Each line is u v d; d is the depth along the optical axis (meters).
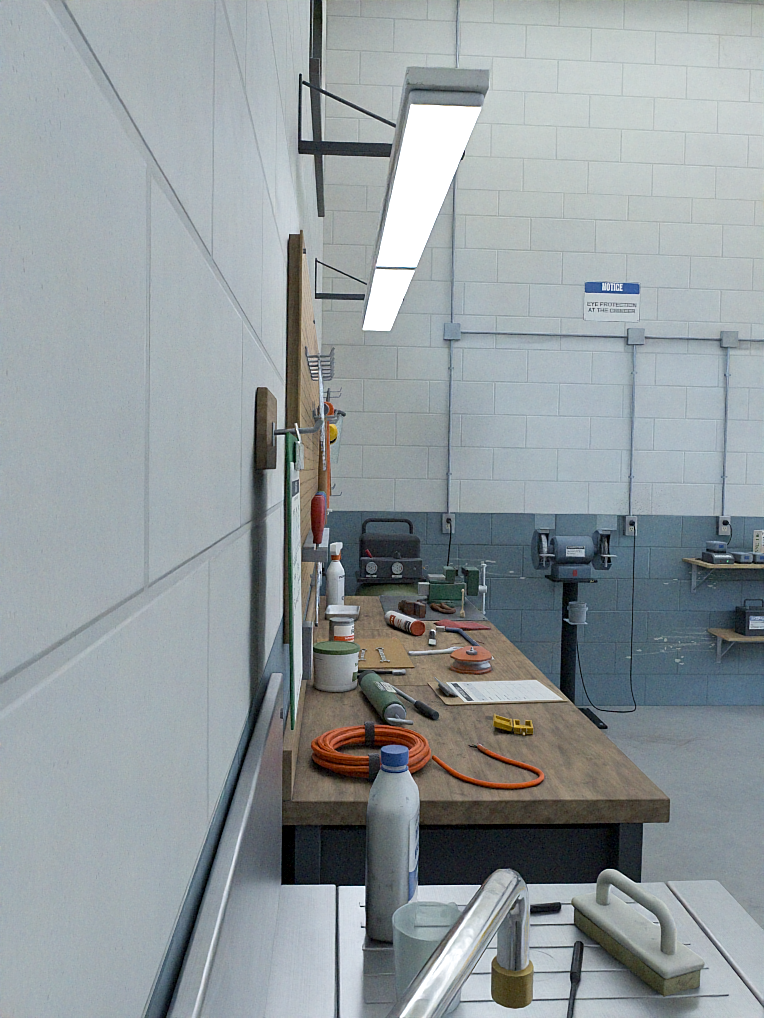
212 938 0.510
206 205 0.567
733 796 3.916
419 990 0.411
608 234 5.280
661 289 5.314
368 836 1.057
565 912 1.131
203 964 0.482
